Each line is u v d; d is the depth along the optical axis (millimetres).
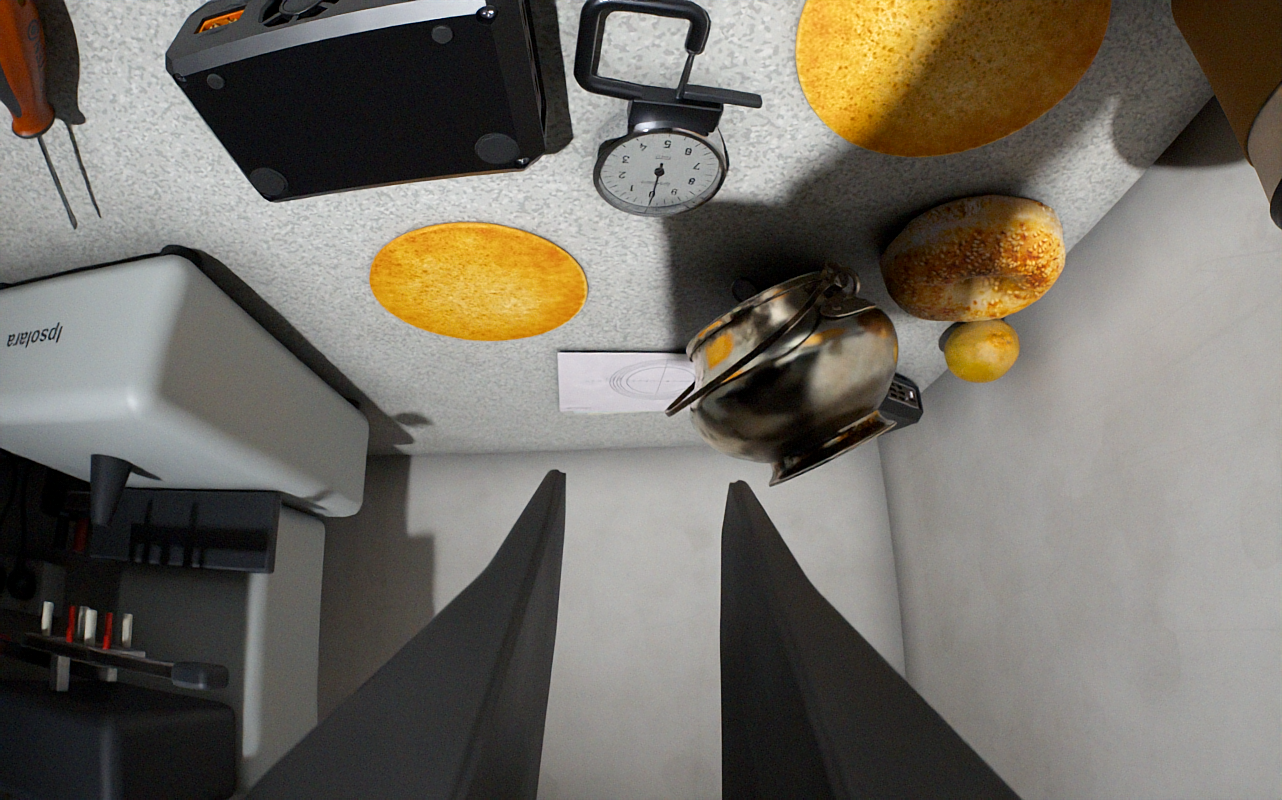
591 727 532
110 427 235
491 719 54
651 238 287
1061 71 174
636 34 178
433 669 59
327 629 565
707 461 625
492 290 320
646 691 544
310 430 376
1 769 191
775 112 211
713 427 291
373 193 243
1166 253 225
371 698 54
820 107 204
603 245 292
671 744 525
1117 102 186
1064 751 290
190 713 269
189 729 262
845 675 61
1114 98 184
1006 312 287
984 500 414
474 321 351
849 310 267
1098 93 184
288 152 169
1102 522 282
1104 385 281
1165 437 234
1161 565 233
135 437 250
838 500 606
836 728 54
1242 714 167
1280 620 156
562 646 561
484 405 491
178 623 332
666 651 557
